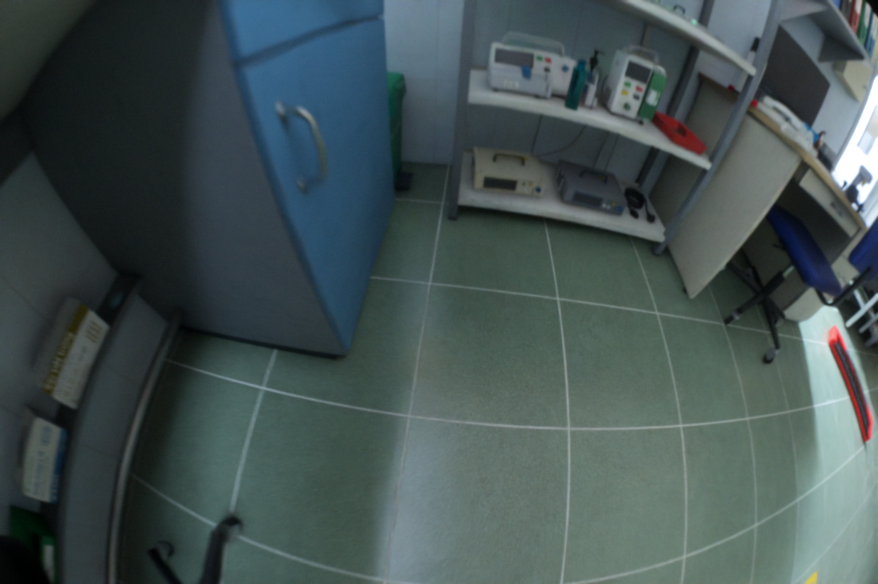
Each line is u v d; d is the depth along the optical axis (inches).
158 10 4.12
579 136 38.35
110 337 17.02
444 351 31.34
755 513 17.98
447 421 27.44
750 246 41.59
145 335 26.63
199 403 26.65
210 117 9.02
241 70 7.53
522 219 43.13
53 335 11.71
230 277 19.23
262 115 9.57
